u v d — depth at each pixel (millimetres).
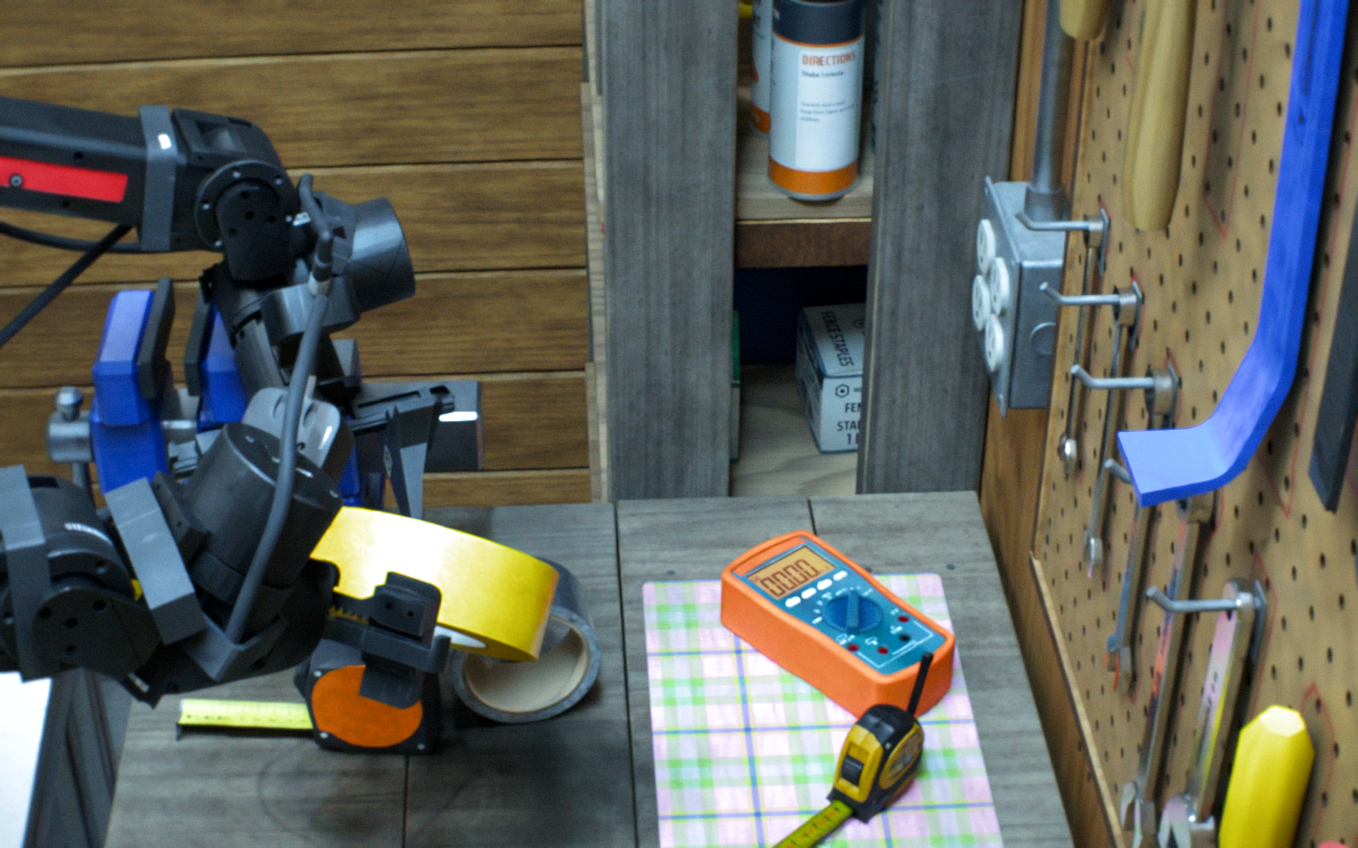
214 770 1389
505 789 1380
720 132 1511
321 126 2431
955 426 1655
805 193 1579
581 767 1397
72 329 2552
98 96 2392
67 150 1205
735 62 1483
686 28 1467
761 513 1616
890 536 1594
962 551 1580
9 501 913
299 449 1026
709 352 1607
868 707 1410
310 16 2357
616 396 1623
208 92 2399
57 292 1296
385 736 1391
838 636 1430
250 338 1290
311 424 1028
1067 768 1419
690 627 1503
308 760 1398
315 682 1368
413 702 1068
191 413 1437
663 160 1520
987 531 1674
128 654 928
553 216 2509
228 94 2402
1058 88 1291
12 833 1315
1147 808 1094
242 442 954
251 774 1387
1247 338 937
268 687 1455
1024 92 1490
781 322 1867
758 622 1466
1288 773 847
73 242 1335
